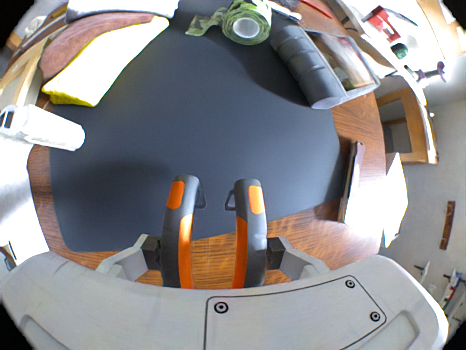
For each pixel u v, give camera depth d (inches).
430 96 18.15
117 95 4.68
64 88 2.84
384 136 39.57
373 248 8.50
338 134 7.37
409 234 34.30
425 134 17.13
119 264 2.21
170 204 3.50
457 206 14.43
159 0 3.90
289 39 5.11
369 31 8.17
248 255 3.16
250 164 5.95
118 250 4.64
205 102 5.57
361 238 7.95
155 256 2.91
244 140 5.91
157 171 5.14
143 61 4.89
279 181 6.23
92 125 4.42
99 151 4.54
